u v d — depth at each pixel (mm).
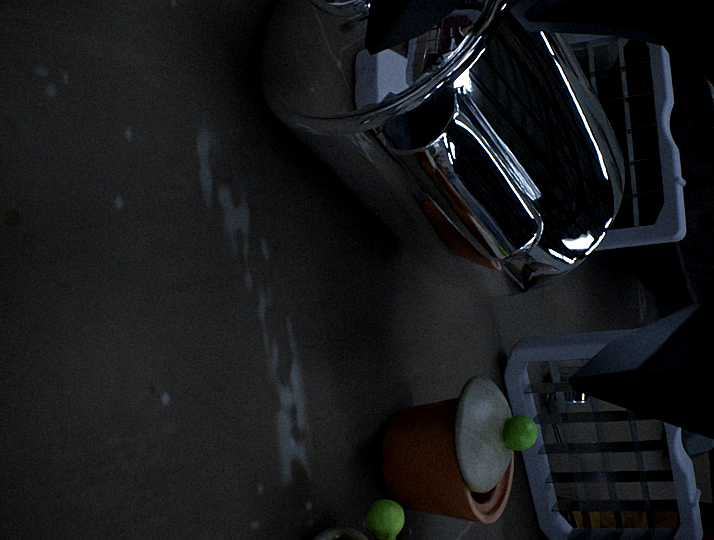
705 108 845
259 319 375
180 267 340
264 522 365
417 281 486
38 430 280
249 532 357
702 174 858
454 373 511
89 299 303
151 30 338
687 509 533
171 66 346
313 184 416
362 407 432
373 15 111
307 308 403
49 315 288
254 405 368
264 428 371
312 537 390
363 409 432
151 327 325
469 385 410
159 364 327
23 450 275
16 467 272
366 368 437
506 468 419
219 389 351
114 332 310
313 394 401
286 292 392
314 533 392
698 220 850
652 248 681
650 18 272
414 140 342
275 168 394
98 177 311
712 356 94
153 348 325
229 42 376
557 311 649
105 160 314
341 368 420
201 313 347
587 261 713
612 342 121
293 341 393
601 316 729
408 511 457
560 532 582
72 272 298
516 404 562
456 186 337
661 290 711
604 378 108
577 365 673
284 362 386
